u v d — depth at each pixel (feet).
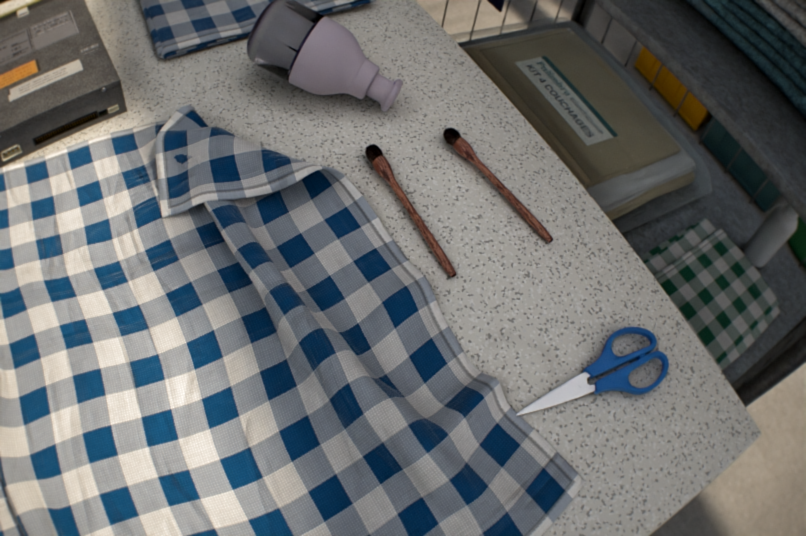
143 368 1.389
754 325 2.657
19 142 1.646
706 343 2.570
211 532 1.206
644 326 1.617
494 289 1.628
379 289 1.576
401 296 1.546
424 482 1.273
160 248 1.574
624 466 1.390
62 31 1.839
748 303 2.721
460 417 1.367
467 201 1.781
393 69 2.066
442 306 1.583
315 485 1.295
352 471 1.321
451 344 1.517
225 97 1.909
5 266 1.474
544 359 1.531
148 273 1.527
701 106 6.469
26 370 1.334
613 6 1.810
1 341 1.351
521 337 1.559
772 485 4.386
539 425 1.432
